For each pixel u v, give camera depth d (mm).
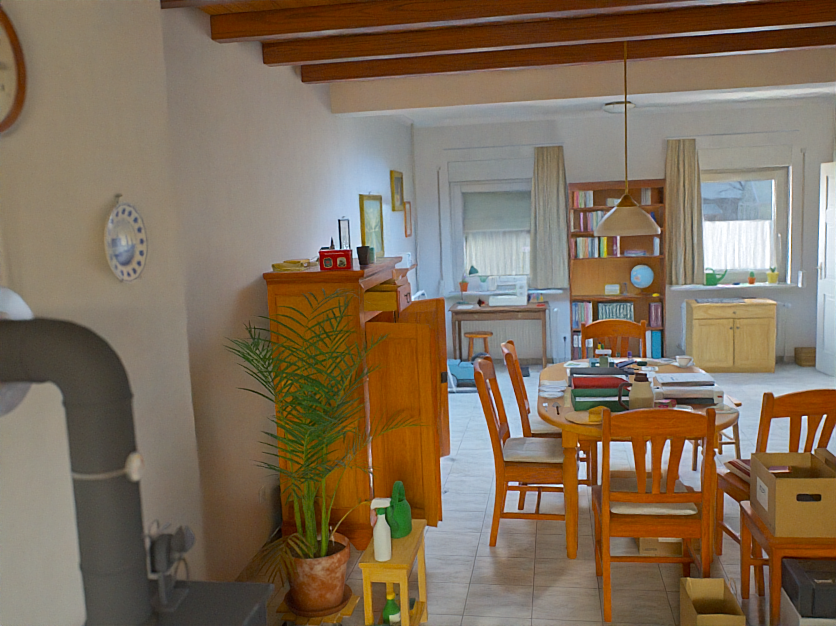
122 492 1853
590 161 8650
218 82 3794
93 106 2330
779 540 3163
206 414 3595
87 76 2303
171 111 3320
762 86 5230
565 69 5416
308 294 4179
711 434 3258
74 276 2222
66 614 2157
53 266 2130
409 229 8654
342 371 3276
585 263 8793
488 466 5592
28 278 2028
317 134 5377
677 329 8740
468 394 7737
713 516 3944
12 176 1975
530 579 3892
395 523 3258
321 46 4318
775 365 8451
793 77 5190
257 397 4210
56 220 2147
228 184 3888
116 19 2463
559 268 8716
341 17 3604
